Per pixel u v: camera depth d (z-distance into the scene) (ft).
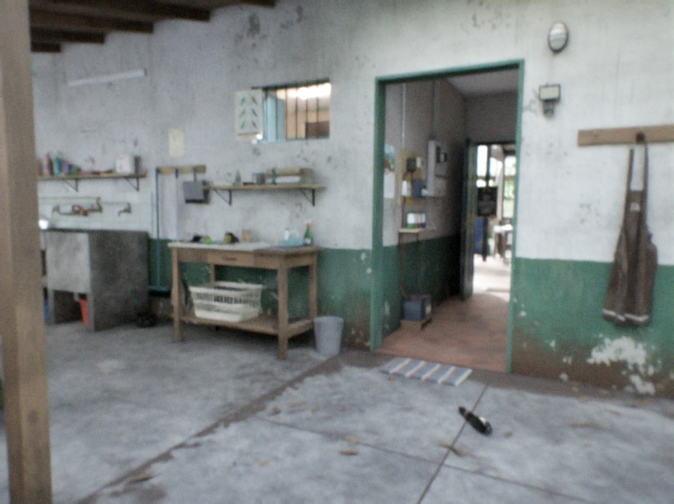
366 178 12.914
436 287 19.475
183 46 15.398
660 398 10.140
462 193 22.591
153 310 16.982
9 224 5.480
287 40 13.668
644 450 7.934
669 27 9.703
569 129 10.640
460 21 11.499
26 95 5.550
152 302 16.972
